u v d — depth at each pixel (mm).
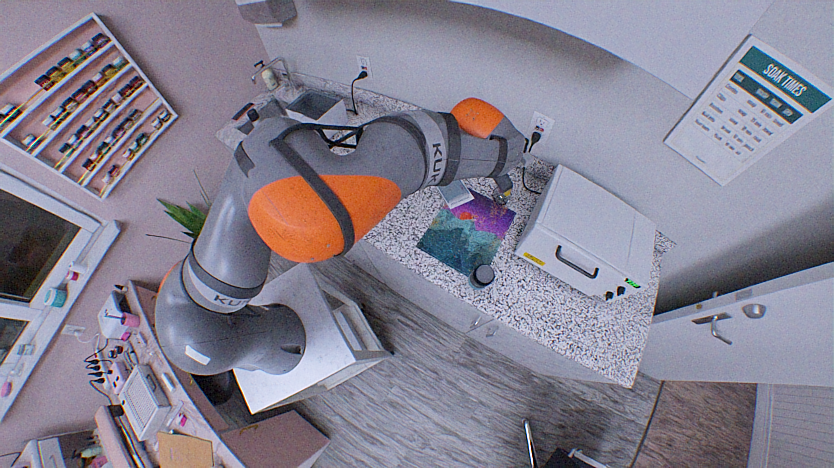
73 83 405
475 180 896
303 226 248
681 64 177
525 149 610
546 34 488
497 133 466
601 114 568
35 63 280
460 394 1331
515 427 1208
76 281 603
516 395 1303
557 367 867
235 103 1171
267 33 1003
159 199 979
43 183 422
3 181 301
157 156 879
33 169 378
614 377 572
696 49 153
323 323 745
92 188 610
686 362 803
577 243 566
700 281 681
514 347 966
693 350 696
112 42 441
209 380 897
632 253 544
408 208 854
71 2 289
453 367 1409
